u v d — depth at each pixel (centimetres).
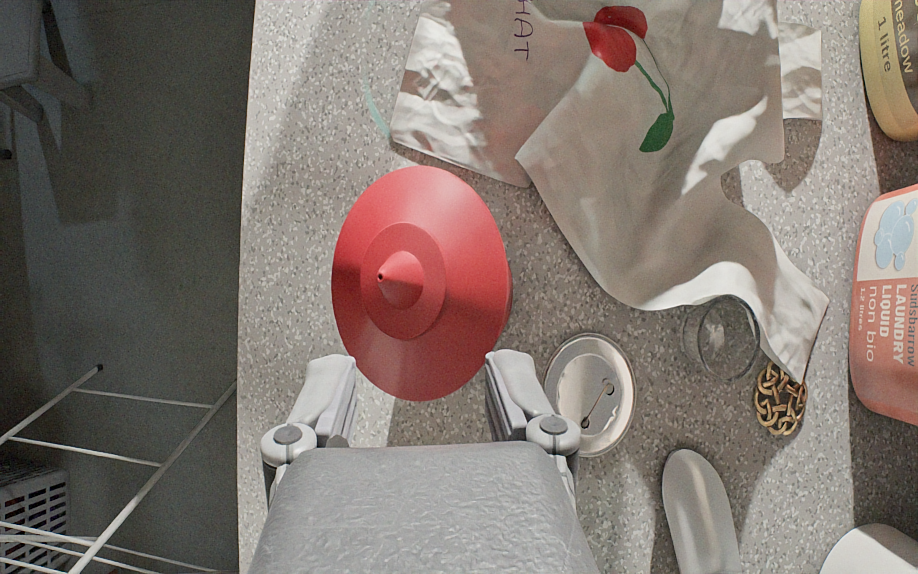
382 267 16.9
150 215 144.4
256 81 43.1
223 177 141.5
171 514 140.1
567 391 38.5
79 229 147.9
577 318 39.0
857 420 35.9
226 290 140.1
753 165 37.7
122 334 144.3
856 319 34.9
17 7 129.3
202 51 144.2
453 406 40.0
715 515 36.5
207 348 140.2
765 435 36.8
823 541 35.8
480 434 39.6
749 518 36.7
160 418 141.6
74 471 145.3
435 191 21.2
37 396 148.2
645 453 38.0
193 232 142.2
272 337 42.0
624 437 38.2
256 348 42.2
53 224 149.5
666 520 37.6
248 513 41.8
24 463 144.6
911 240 29.7
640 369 38.3
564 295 39.2
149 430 142.0
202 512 138.8
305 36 42.7
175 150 144.0
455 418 39.9
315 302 41.7
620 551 37.9
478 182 40.4
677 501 36.9
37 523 139.1
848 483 35.8
